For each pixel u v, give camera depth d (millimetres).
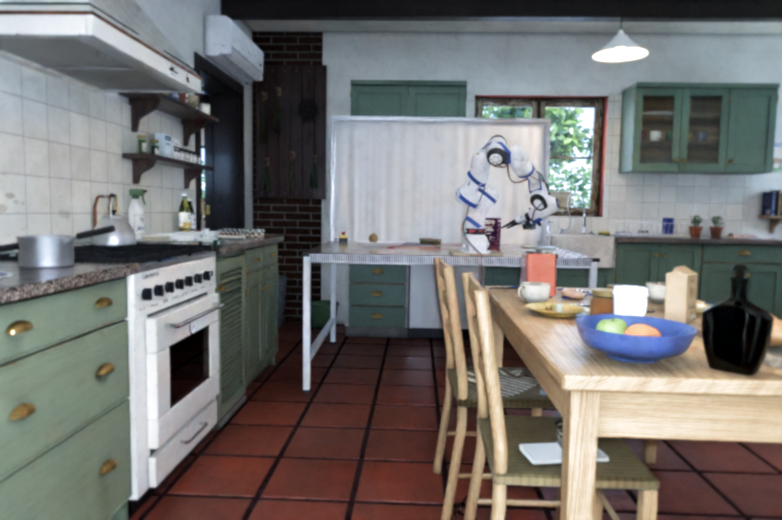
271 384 3539
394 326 4814
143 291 1955
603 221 5250
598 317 1428
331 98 5265
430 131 4517
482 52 5174
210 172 4955
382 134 4525
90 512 1701
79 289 1617
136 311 1936
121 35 1963
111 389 1804
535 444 1552
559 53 5148
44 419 1480
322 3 4369
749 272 4656
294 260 5408
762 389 1142
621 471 1421
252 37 5247
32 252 1670
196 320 2370
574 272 4714
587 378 1155
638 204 5224
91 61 2156
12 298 1296
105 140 2804
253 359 3389
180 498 2137
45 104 2349
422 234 4587
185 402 2273
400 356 4286
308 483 2271
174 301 2240
